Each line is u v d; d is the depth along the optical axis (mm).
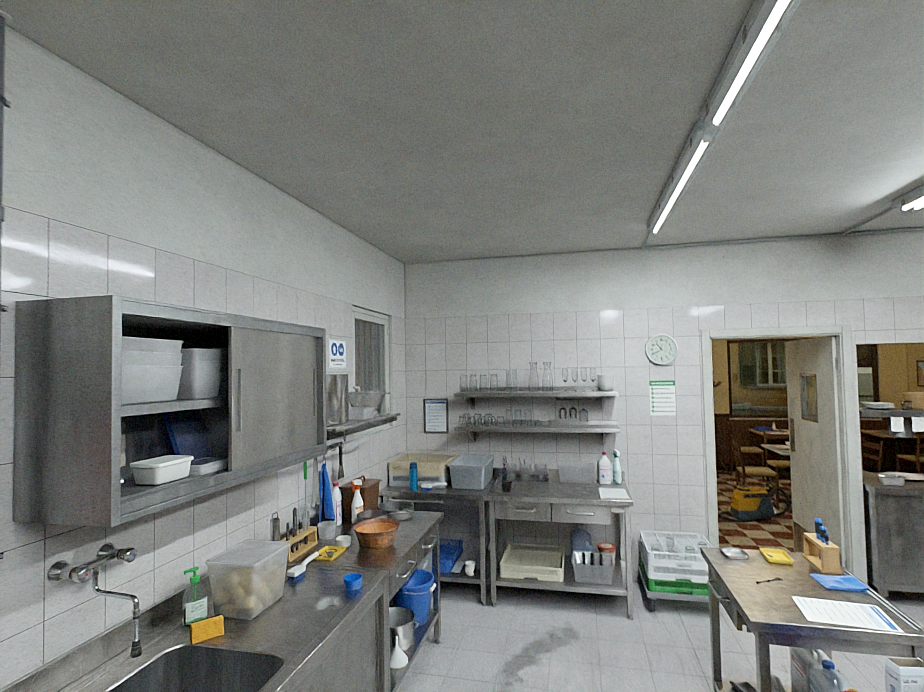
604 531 4300
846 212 3427
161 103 1897
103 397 1381
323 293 3255
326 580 2326
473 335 4621
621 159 2485
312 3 1398
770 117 2091
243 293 2474
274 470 2095
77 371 1405
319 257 3217
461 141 2257
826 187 2934
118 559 1700
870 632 1792
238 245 2446
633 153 2418
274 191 2752
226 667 1767
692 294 4197
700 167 2604
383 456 4172
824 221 3634
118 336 1399
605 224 3606
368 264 3974
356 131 2146
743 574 2297
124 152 1838
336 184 2745
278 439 2142
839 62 1718
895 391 8094
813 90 1891
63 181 1615
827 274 3971
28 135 1515
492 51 1624
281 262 2800
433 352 4705
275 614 2006
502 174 2648
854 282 3926
